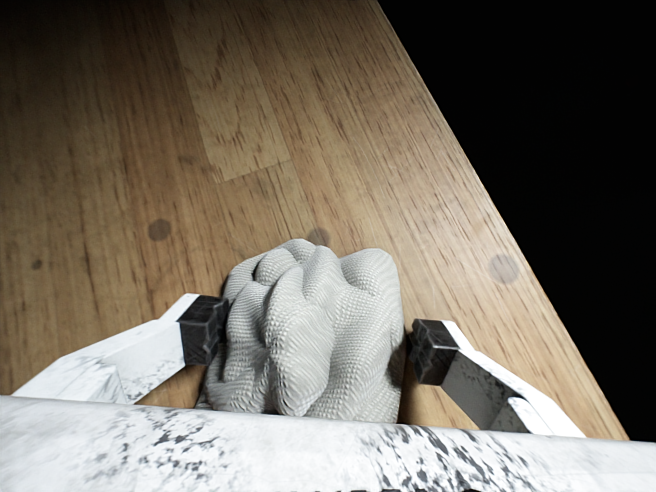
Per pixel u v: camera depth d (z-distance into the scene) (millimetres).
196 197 121
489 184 1098
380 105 132
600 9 1333
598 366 915
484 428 73
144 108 134
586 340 938
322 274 87
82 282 112
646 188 1081
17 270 114
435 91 1223
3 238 117
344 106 132
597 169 1107
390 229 115
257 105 133
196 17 149
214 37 145
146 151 128
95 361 55
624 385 899
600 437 94
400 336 92
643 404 884
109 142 129
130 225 118
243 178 123
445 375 83
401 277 110
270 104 133
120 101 135
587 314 960
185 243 115
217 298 85
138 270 113
